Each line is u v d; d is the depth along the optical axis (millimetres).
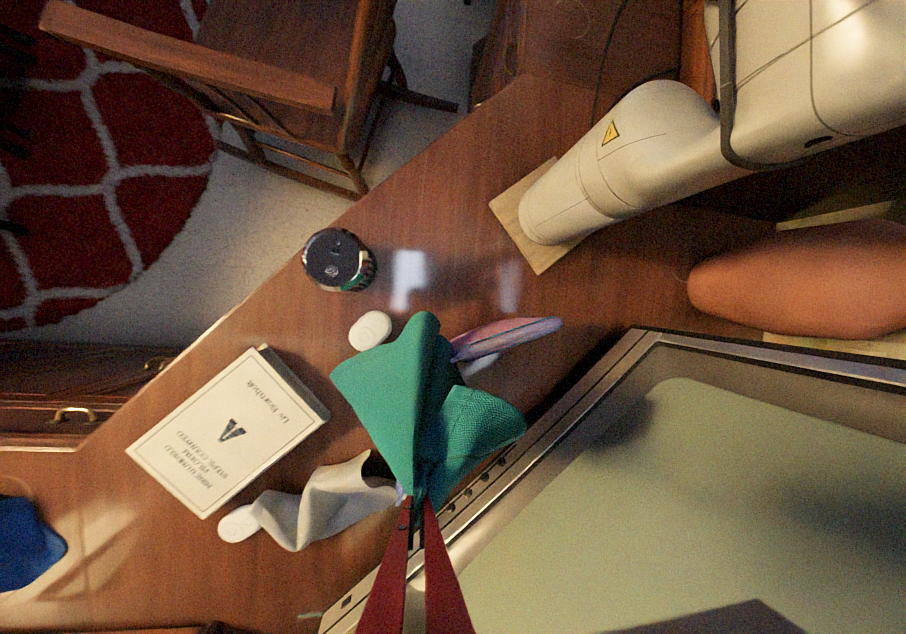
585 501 240
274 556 358
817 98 91
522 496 291
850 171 283
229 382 309
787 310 297
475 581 254
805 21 87
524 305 394
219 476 314
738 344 246
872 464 143
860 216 367
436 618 61
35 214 924
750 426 201
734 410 219
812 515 141
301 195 1088
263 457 321
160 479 302
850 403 162
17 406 448
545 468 297
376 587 70
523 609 202
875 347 343
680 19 406
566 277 402
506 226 372
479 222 375
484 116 366
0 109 881
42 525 305
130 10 929
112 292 993
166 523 332
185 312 1043
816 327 284
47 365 660
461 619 60
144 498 326
